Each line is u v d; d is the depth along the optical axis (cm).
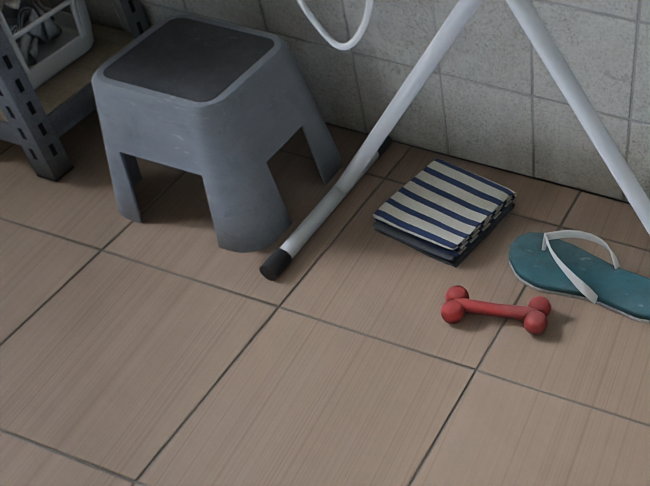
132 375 114.4
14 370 114.5
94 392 112.4
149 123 119.6
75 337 118.3
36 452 106.4
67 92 137.9
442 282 126.5
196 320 120.8
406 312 122.6
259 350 117.6
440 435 109.4
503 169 146.8
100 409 110.7
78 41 142.5
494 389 114.1
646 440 109.4
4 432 108.4
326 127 138.8
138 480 104.4
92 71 141.8
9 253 128.5
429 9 126.4
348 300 123.8
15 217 133.6
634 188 107.1
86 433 108.3
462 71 132.1
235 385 113.7
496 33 125.1
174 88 118.4
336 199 135.0
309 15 87.3
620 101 125.7
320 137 136.5
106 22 152.6
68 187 138.4
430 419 110.8
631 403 113.2
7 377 113.7
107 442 107.6
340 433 109.2
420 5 126.4
